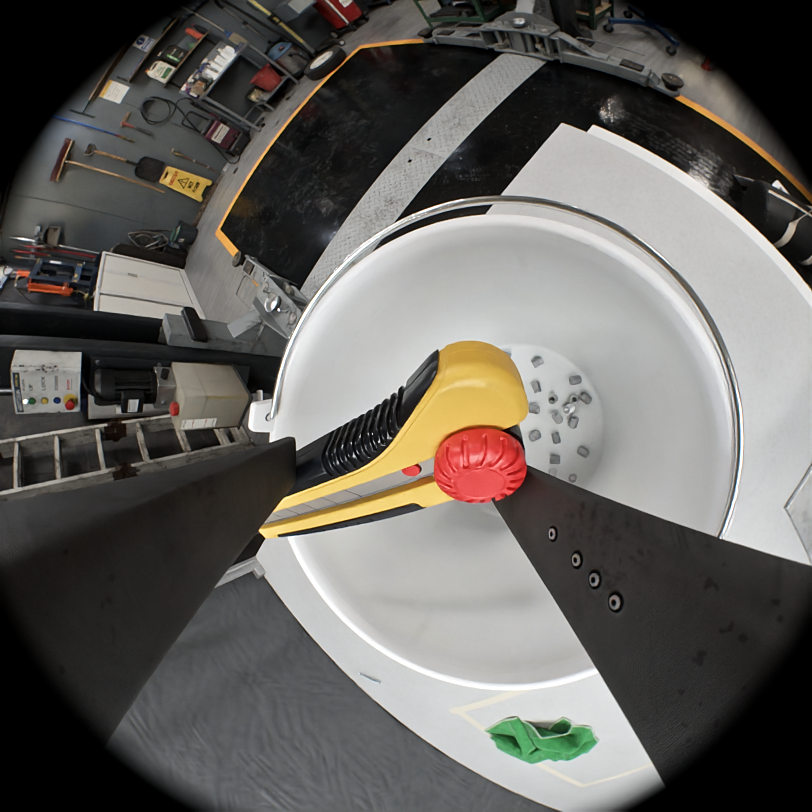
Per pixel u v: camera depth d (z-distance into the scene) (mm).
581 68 735
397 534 299
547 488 63
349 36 1522
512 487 74
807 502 150
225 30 908
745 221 197
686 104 505
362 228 1374
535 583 237
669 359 126
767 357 209
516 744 342
